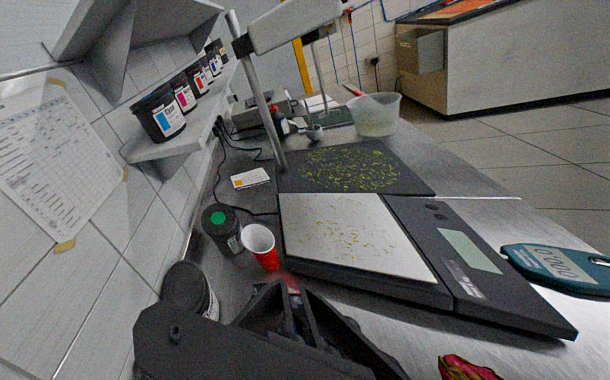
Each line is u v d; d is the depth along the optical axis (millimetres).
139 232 448
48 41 377
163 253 495
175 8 503
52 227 303
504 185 903
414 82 1474
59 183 328
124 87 538
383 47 1580
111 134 455
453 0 1249
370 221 372
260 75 1546
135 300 393
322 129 764
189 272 439
